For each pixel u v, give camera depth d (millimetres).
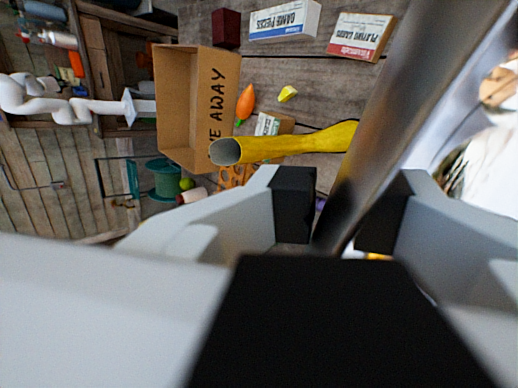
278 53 520
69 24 1624
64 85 1720
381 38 356
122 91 2280
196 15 693
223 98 624
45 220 2357
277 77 537
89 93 1716
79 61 1649
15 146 1987
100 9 1571
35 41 1815
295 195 51
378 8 369
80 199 2478
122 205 2638
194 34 722
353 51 387
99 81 1727
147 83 2012
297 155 551
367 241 52
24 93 1362
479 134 97
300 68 490
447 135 97
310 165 531
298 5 418
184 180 923
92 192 2524
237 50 607
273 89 554
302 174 57
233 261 51
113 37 2069
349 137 417
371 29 362
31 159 2089
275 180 55
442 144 98
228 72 599
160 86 743
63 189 2339
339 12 410
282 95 515
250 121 637
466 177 100
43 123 1955
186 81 789
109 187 2612
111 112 1576
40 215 2313
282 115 538
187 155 823
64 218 2456
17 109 1224
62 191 2342
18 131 1964
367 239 52
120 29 2012
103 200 2639
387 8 361
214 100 610
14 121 1848
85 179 2428
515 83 91
